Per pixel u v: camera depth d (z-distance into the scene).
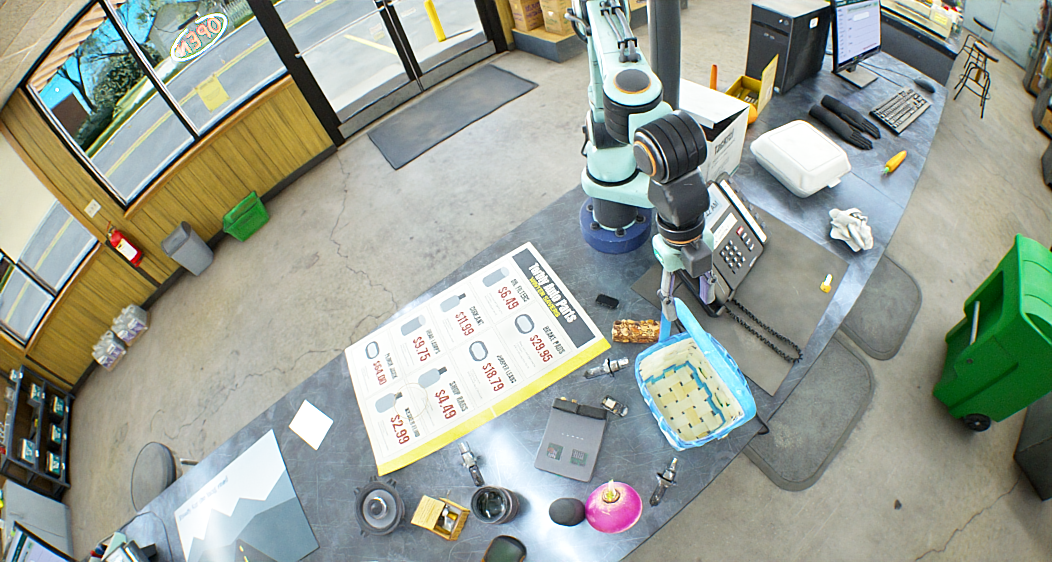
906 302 1.448
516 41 3.852
